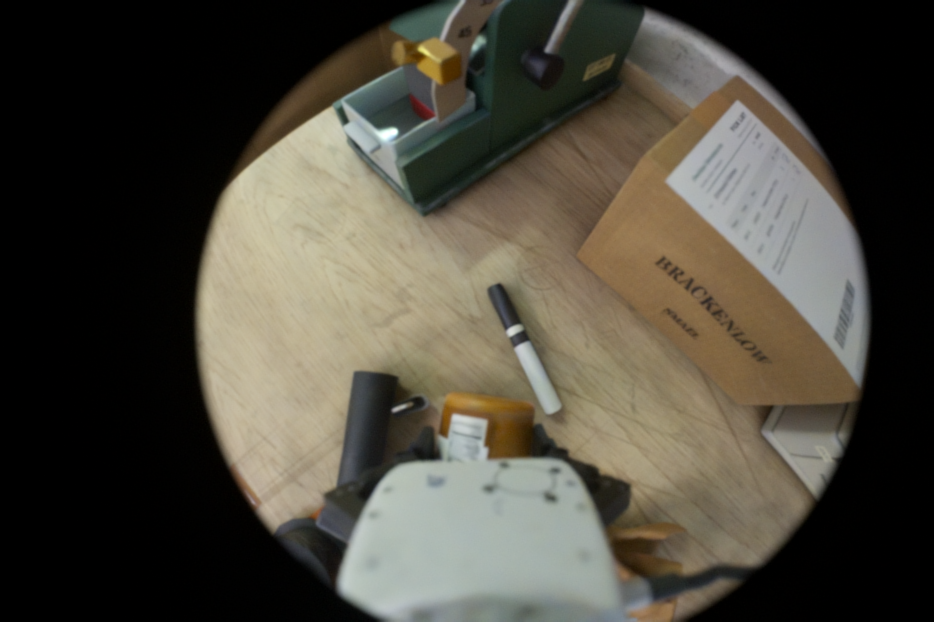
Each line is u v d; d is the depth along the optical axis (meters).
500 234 0.317
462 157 0.286
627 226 0.239
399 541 0.088
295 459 0.233
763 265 0.174
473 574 0.075
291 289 0.267
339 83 0.450
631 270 0.278
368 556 0.081
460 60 0.162
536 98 0.296
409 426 0.258
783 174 0.202
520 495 0.119
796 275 0.178
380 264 0.288
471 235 0.311
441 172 0.279
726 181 0.186
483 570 0.077
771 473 0.302
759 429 0.313
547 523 0.102
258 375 0.244
